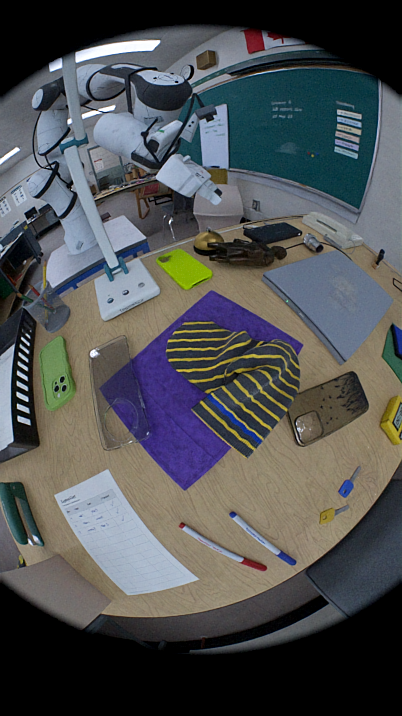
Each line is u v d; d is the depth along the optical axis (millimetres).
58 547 85
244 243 371
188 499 166
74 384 253
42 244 3100
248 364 218
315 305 286
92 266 495
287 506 146
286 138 740
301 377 241
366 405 191
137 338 299
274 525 133
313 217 492
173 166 186
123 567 91
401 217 457
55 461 183
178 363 256
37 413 226
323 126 423
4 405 223
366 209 672
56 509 134
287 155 875
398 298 320
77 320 337
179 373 256
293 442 194
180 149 1853
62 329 328
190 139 189
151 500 164
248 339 244
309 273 335
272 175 1158
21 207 2605
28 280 2049
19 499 117
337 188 758
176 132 158
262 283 352
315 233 499
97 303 358
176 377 253
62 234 3069
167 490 173
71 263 520
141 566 98
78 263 507
